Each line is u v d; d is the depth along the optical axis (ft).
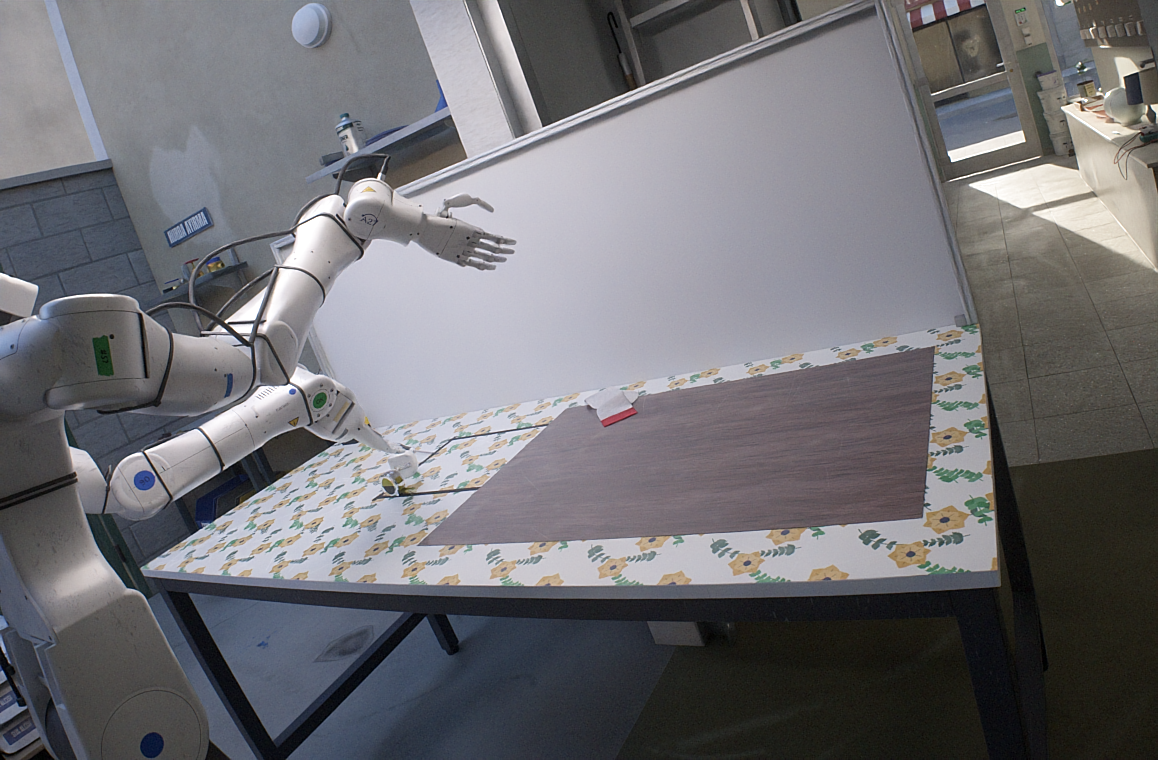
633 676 5.851
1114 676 4.095
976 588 2.171
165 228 11.854
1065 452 6.725
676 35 6.863
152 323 2.235
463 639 7.230
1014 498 4.165
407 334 6.157
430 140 8.598
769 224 4.511
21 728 6.243
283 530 4.686
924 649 5.012
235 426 3.476
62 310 1.972
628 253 5.002
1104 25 13.475
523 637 6.936
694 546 2.855
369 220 3.598
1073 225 13.880
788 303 4.607
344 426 4.143
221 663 4.983
